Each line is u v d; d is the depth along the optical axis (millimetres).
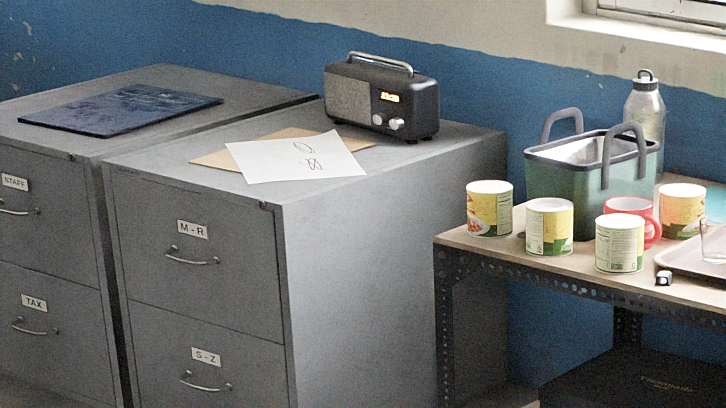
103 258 3975
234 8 4318
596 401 3597
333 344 3834
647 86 3579
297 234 3639
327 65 3989
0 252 4182
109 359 4126
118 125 4018
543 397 3660
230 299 3793
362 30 4121
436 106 3907
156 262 3877
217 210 3694
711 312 3130
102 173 3890
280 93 4279
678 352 4013
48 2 4685
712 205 3573
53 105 4193
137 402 4136
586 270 3266
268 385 3846
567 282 3285
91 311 4083
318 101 4219
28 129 4027
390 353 3982
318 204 3653
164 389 4057
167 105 4156
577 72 3833
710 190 3653
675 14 3767
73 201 3946
